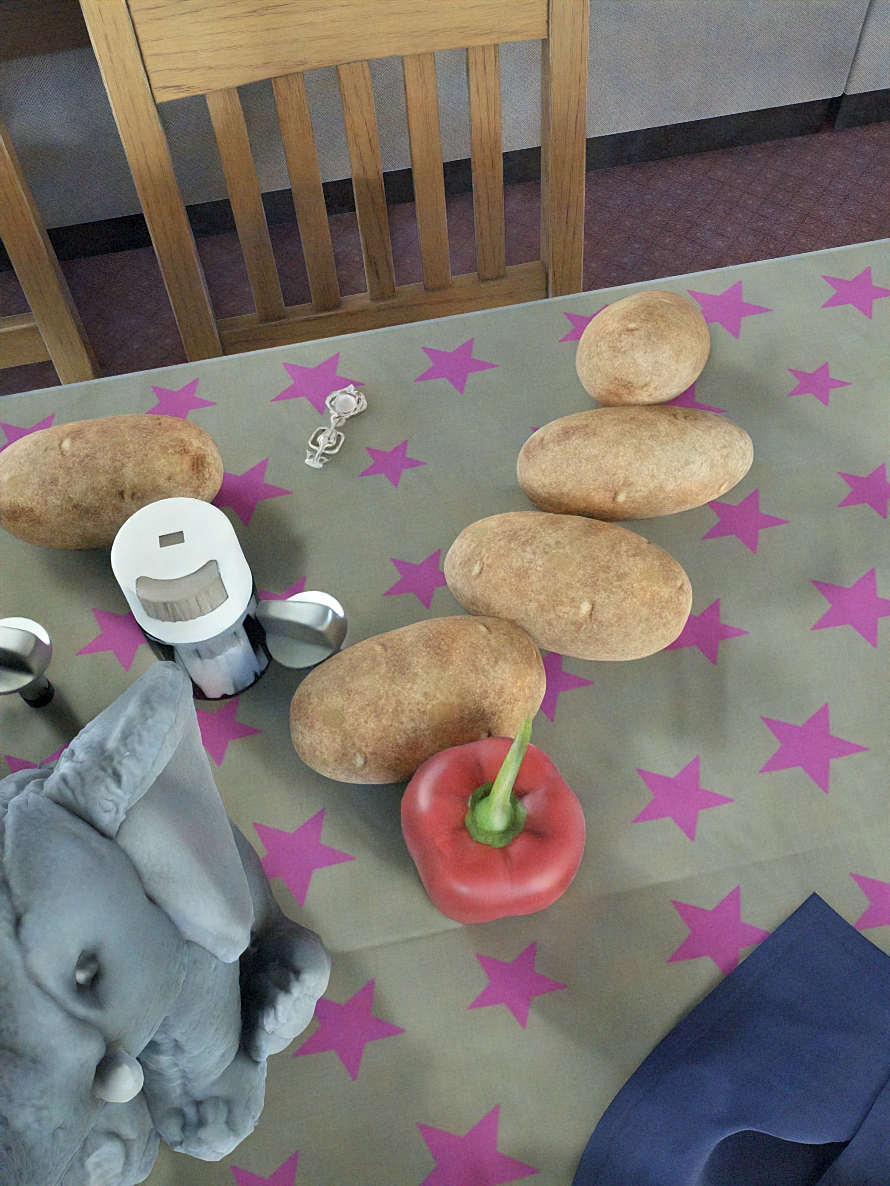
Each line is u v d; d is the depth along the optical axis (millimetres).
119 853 377
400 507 669
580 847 506
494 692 551
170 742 398
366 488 677
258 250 971
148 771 386
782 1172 490
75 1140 331
